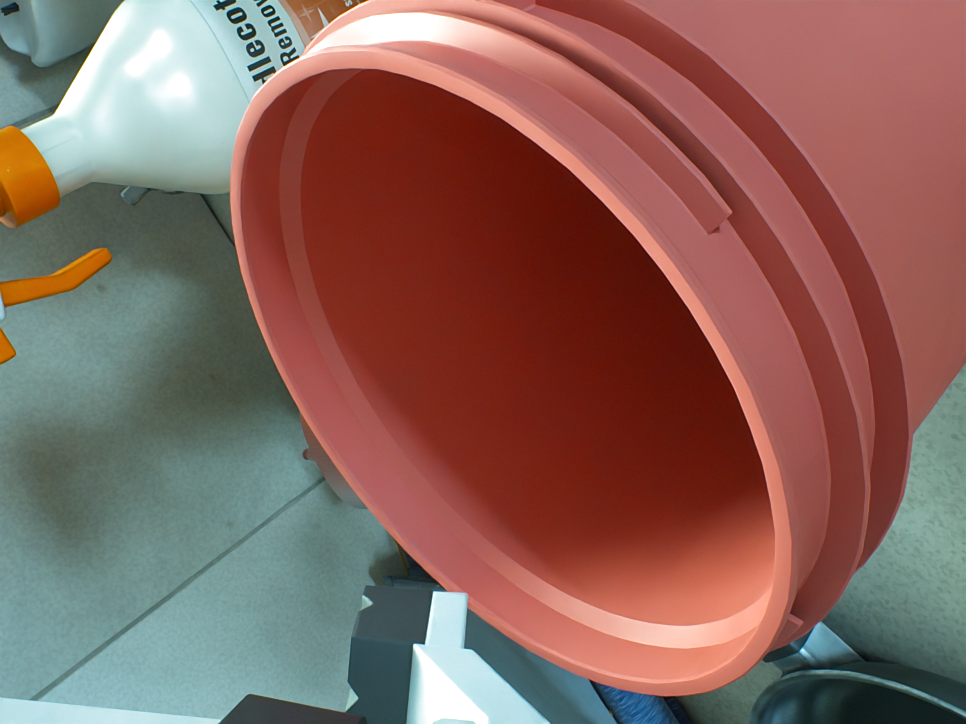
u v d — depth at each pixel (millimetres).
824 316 189
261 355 749
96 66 420
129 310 705
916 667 501
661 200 187
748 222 189
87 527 670
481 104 191
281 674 720
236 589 713
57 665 648
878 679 461
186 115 431
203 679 692
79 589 661
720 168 186
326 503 757
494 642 655
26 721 100
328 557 751
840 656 505
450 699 128
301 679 727
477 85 190
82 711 103
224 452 724
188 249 733
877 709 531
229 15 441
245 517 724
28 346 668
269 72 450
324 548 751
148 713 104
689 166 186
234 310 744
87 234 699
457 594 150
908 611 484
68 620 655
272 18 453
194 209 740
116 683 663
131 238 714
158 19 426
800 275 187
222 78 436
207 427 720
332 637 743
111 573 673
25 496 653
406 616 143
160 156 430
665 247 179
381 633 138
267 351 752
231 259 749
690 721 664
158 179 437
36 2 606
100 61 421
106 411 687
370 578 765
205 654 695
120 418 691
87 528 669
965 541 439
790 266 187
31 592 647
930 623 479
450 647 137
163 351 713
